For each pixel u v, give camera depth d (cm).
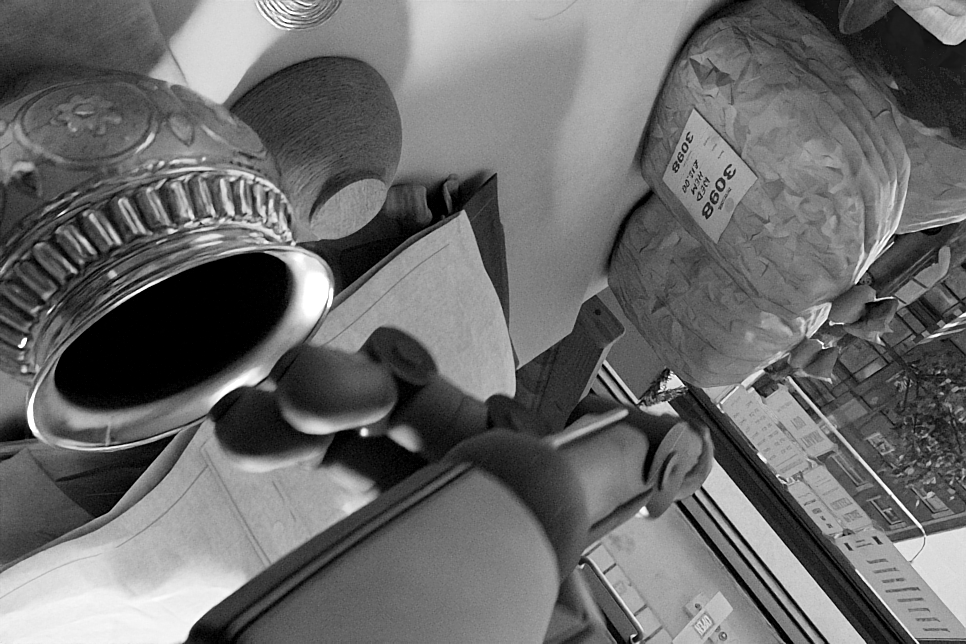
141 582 48.0
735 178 73.3
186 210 25.5
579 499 9.8
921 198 94.8
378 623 7.2
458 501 8.8
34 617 49.5
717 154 73.5
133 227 24.5
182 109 26.6
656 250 99.4
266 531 49.8
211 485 47.5
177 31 33.2
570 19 51.3
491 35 47.3
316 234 42.3
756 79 66.3
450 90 49.3
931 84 69.3
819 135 64.3
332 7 37.3
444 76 47.7
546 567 9.0
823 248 70.6
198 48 34.6
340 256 51.8
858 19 57.5
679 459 12.7
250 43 36.2
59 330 24.7
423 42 43.9
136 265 24.6
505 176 64.0
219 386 33.1
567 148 67.2
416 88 46.9
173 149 25.6
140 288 23.2
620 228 105.9
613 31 56.1
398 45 42.7
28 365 26.3
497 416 14.1
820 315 98.4
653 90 68.7
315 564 7.8
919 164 91.9
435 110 50.0
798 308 79.5
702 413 258.2
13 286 24.2
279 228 29.4
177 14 32.5
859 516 214.7
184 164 25.7
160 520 47.0
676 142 78.1
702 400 258.2
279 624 7.1
